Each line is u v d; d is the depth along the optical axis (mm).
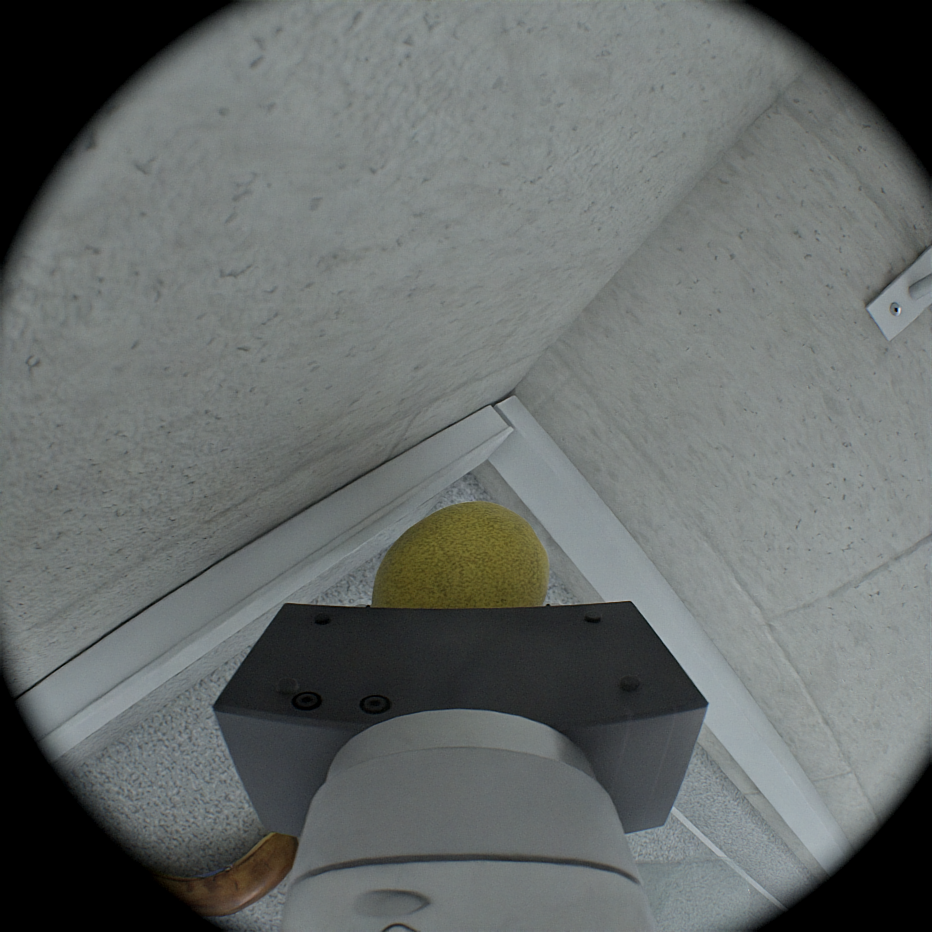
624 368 286
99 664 130
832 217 167
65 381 55
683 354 258
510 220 129
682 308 246
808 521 244
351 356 135
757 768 310
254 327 90
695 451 278
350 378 147
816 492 235
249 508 169
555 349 310
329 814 69
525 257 160
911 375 171
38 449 58
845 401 204
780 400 231
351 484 241
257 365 103
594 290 264
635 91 98
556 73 77
